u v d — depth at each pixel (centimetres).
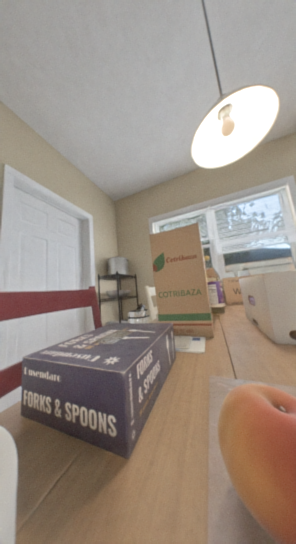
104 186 249.8
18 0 89.8
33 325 143.5
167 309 48.7
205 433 15.3
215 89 138.8
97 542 9.1
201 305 44.8
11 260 134.3
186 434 15.4
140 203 267.0
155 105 146.7
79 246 209.8
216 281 75.2
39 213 164.1
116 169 217.9
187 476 11.9
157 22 101.4
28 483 12.4
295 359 27.8
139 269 255.1
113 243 267.9
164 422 17.0
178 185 241.1
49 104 138.9
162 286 50.2
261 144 198.8
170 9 97.1
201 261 45.9
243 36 110.3
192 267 46.8
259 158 198.4
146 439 15.2
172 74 126.6
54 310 43.0
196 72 126.7
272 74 132.1
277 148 191.3
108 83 128.5
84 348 22.2
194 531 9.2
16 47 106.3
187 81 131.7
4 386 28.5
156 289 50.9
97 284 215.0
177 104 147.5
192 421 16.8
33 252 152.7
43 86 126.8
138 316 182.4
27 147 149.4
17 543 9.4
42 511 10.7
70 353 20.7
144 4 94.6
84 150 185.4
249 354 31.3
